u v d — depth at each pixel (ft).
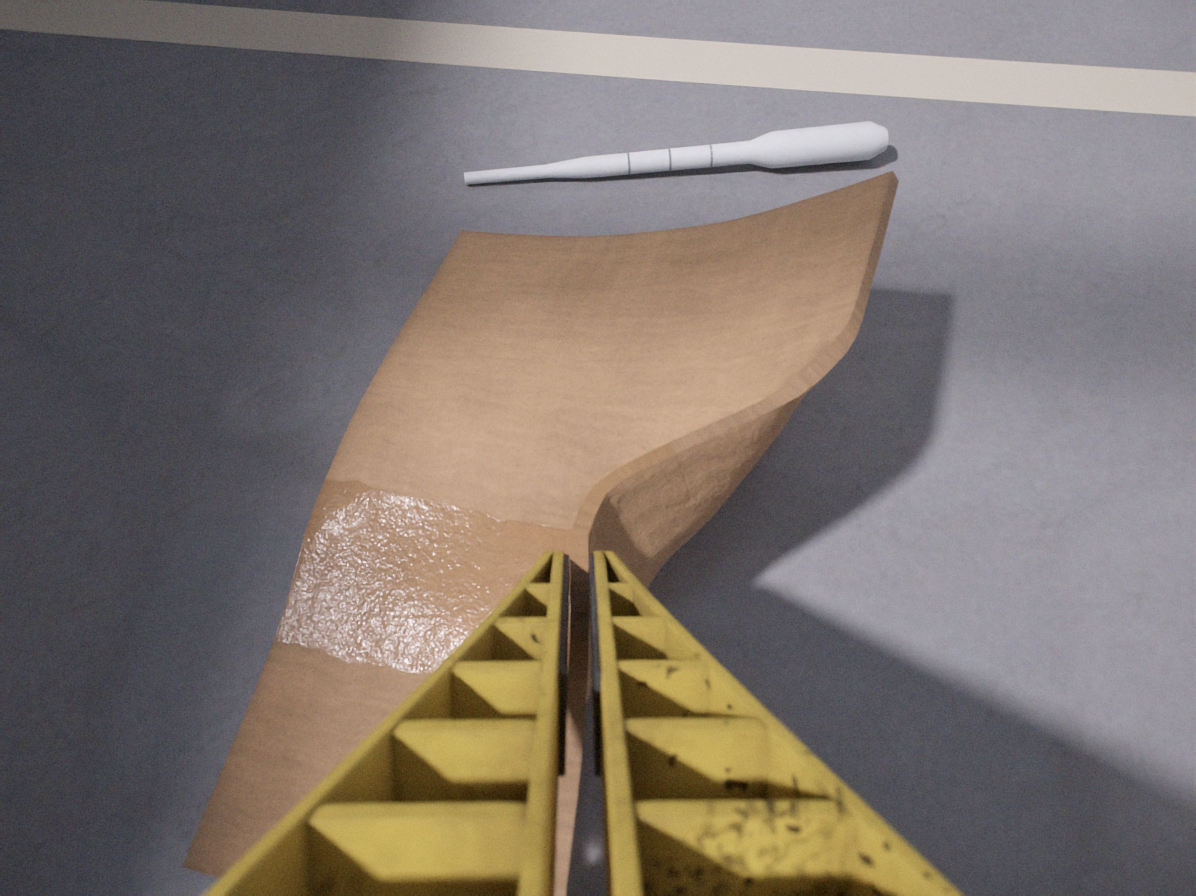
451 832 0.256
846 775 0.694
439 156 0.996
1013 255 0.920
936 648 0.737
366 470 0.758
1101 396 0.843
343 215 0.959
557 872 0.439
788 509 0.796
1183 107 1.010
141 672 0.739
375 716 0.704
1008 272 0.911
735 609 0.755
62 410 0.854
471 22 1.096
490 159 0.993
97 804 0.693
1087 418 0.833
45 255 0.940
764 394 0.625
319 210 0.963
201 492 0.813
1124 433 0.825
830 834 0.257
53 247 0.945
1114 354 0.864
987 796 0.685
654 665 0.364
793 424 0.835
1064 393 0.845
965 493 0.800
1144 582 0.760
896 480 0.807
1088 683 0.723
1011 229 0.936
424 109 1.030
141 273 0.928
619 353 0.734
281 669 0.724
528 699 0.365
